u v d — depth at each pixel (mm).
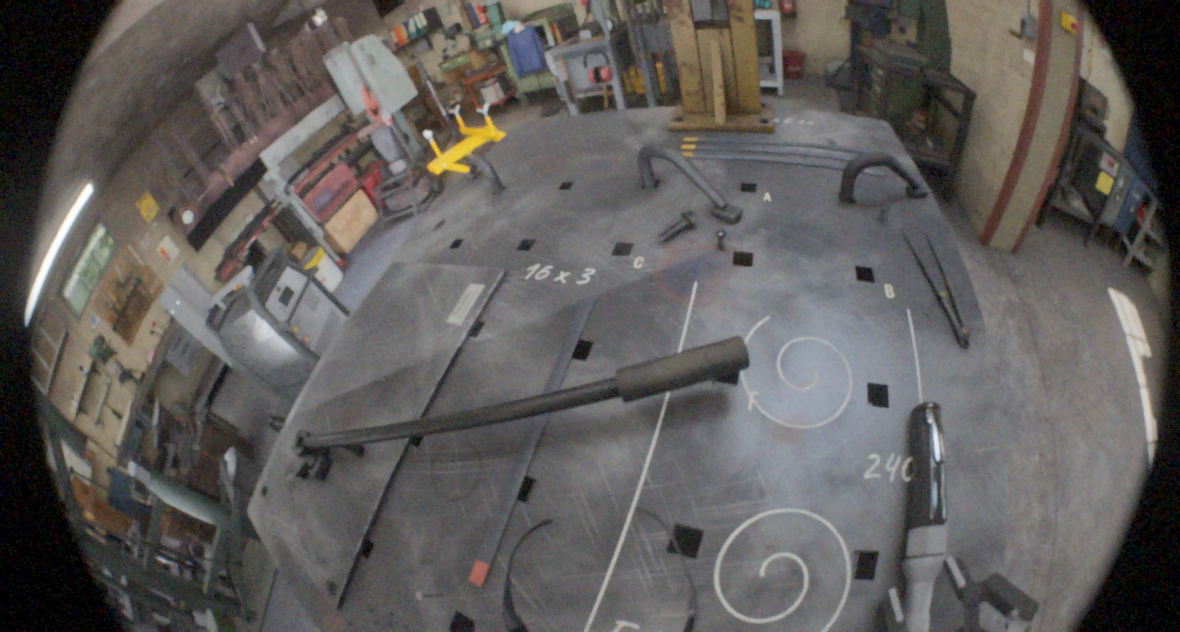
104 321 903
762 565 213
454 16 3409
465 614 233
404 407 390
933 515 155
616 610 219
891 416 247
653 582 229
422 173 2655
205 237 2013
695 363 275
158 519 465
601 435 324
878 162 362
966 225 1205
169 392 1757
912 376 260
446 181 2929
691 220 449
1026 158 643
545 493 299
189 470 963
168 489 574
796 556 208
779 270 386
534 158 742
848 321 320
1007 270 964
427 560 273
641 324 391
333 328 1275
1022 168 688
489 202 665
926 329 281
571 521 278
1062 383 547
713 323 368
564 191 611
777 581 201
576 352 414
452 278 522
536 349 407
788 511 234
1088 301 573
